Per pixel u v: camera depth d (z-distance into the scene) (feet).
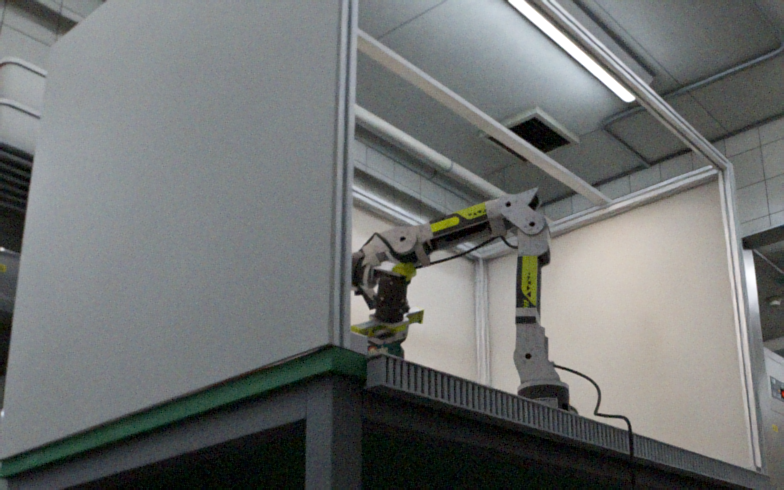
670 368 7.937
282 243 3.967
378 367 3.772
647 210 8.387
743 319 7.540
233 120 4.383
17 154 6.886
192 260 4.334
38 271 5.234
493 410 4.332
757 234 11.704
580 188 8.246
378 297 5.750
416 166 11.409
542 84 10.835
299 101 4.112
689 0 9.593
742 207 11.869
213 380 4.050
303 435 4.603
